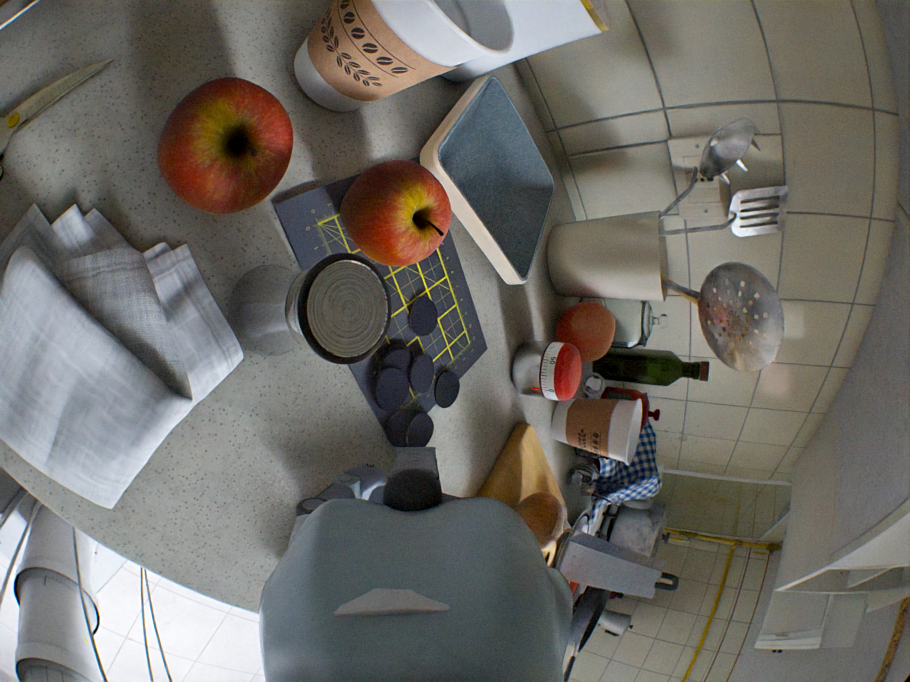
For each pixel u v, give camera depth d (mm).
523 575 59
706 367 453
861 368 281
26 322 72
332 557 60
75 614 197
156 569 121
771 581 800
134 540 115
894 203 143
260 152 113
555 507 322
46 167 77
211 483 152
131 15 81
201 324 143
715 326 262
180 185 103
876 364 231
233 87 95
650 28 242
